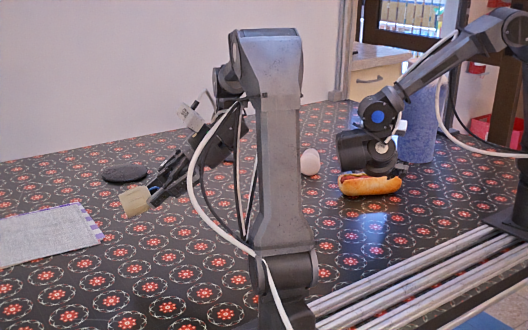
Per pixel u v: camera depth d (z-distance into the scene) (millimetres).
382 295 874
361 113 989
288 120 658
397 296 878
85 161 1468
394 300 880
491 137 2504
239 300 891
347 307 875
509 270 981
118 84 1579
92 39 1497
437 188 1315
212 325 832
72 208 1193
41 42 1424
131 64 1584
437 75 960
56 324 833
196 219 1157
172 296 900
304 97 2012
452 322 922
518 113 4297
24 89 1435
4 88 1406
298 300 705
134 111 1634
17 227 1111
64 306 875
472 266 992
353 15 1976
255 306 876
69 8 1439
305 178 1368
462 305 897
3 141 1444
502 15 931
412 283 904
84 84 1522
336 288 924
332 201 1244
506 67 2375
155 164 1451
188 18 1644
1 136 1438
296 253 695
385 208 1211
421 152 1454
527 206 1053
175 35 1636
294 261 688
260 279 674
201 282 938
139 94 1627
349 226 1132
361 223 1144
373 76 2371
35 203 1226
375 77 2380
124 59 1567
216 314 857
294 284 694
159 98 1669
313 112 1924
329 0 1941
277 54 667
